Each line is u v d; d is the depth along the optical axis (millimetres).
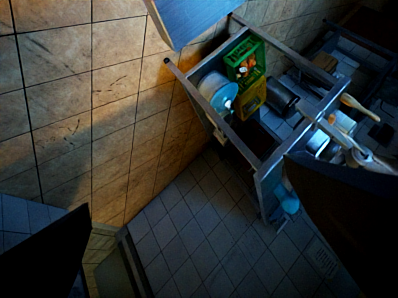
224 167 2638
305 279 1954
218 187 2520
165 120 1998
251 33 1723
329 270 1960
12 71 1058
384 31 3419
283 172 1116
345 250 67
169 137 2169
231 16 1789
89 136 1539
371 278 59
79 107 1380
